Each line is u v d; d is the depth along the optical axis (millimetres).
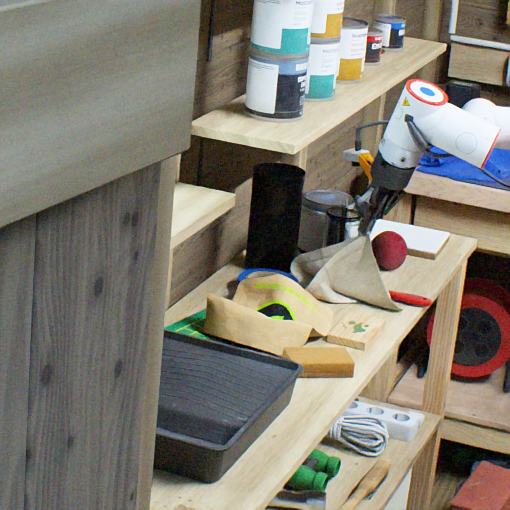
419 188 3594
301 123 2605
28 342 645
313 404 2276
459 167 3654
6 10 551
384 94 3726
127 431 743
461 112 2544
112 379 718
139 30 638
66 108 599
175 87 676
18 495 661
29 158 583
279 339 2437
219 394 2204
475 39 4067
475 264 4271
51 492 687
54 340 664
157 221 784
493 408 3771
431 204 3648
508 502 3125
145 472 831
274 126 2573
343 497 2776
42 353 657
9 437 646
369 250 2693
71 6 588
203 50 2679
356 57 2915
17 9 557
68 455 695
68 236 658
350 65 2913
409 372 3965
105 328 703
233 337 2461
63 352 673
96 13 605
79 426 699
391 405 3187
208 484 2007
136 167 659
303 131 2555
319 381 2360
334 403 2284
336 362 2368
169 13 658
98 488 727
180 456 2011
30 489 670
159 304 807
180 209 2410
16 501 661
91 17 603
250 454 2101
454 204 3622
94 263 682
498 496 3090
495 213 3581
